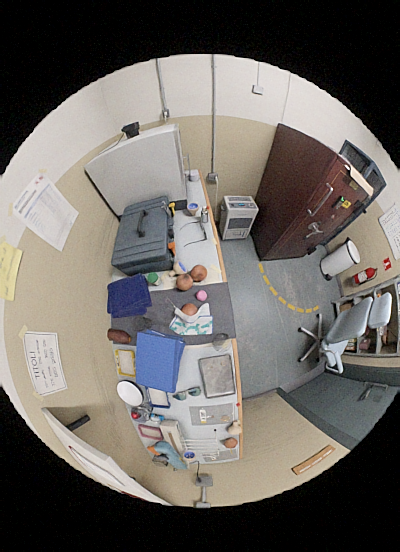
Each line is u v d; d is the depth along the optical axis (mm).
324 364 1091
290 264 1580
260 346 1293
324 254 1626
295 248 1267
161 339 418
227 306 565
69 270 335
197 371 485
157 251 482
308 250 1301
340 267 1148
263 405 856
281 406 726
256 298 1463
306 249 1302
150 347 409
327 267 1394
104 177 383
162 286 604
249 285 1513
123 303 551
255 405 901
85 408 184
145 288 580
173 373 381
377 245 520
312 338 1253
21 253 100
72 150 155
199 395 445
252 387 1137
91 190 403
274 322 1366
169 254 535
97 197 467
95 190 435
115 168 365
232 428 337
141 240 503
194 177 820
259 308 1426
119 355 498
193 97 241
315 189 468
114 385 425
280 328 1339
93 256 492
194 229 696
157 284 588
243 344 1313
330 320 1294
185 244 667
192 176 809
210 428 372
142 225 529
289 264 1581
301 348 1232
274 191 906
